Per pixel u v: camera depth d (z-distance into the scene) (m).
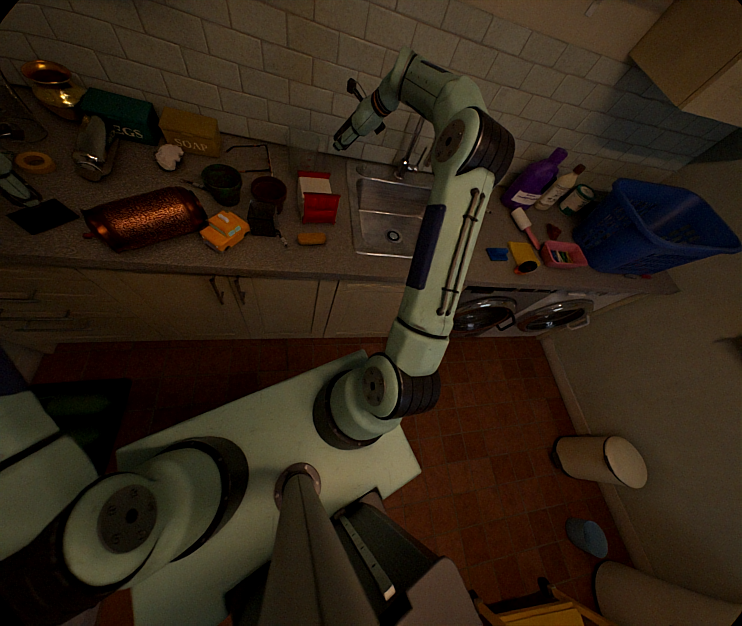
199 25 0.801
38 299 0.878
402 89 0.573
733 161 1.352
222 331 1.367
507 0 0.837
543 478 1.768
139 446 0.502
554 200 1.404
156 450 0.505
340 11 0.802
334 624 0.093
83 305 0.998
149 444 0.506
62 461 0.304
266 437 0.560
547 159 1.203
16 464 0.277
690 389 1.460
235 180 0.908
